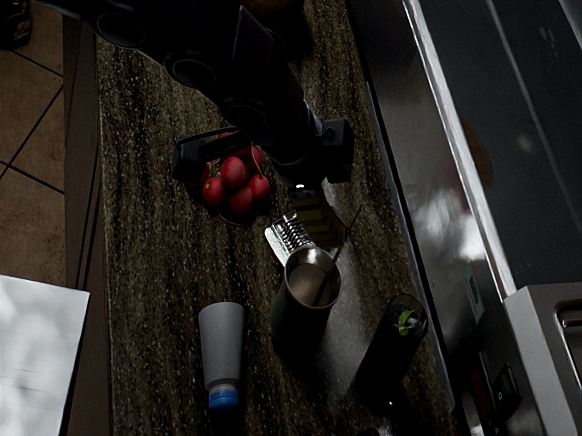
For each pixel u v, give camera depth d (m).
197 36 0.572
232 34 0.602
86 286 1.590
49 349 1.064
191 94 1.443
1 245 2.117
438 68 1.339
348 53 1.660
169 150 1.356
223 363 1.120
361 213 1.432
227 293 1.243
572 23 1.584
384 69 1.419
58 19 2.621
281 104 0.645
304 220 0.733
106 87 1.382
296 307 1.162
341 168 0.792
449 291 1.190
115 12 0.543
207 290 1.233
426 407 1.258
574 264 1.432
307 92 1.553
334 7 1.727
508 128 1.577
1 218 2.160
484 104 1.592
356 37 1.698
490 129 1.556
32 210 2.206
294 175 0.705
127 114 1.366
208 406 1.131
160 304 1.192
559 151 1.561
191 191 1.325
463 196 1.169
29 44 2.521
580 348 1.038
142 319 1.168
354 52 1.669
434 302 1.227
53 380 1.043
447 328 1.190
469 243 1.148
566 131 1.546
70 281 1.850
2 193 2.202
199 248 1.270
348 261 1.362
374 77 1.453
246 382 1.172
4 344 1.046
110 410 1.091
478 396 1.099
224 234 1.302
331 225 0.750
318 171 0.712
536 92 1.635
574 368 1.006
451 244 1.191
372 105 1.574
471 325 1.134
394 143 1.371
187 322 1.191
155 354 1.146
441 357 1.300
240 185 1.310
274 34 0.644
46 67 2.498
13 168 2.260
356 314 1.308
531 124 1.610
